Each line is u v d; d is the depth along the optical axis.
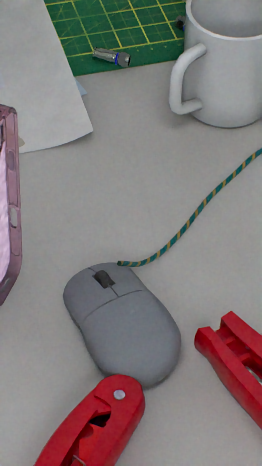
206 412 0.893
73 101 1.097
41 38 1.157
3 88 1.112
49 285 0.966
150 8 1.195
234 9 1.090
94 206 1.024
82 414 0.861
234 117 1.079
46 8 1.190
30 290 0.962
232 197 1.036
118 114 1.099
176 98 1.042
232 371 0.890
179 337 0.903
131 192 1.036
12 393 0.898
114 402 0.869
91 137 1.078
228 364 0.894
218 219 1.019
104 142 1.074
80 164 1.055
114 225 1.010
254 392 0.878
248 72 1.045
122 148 1.070
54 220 1.012
